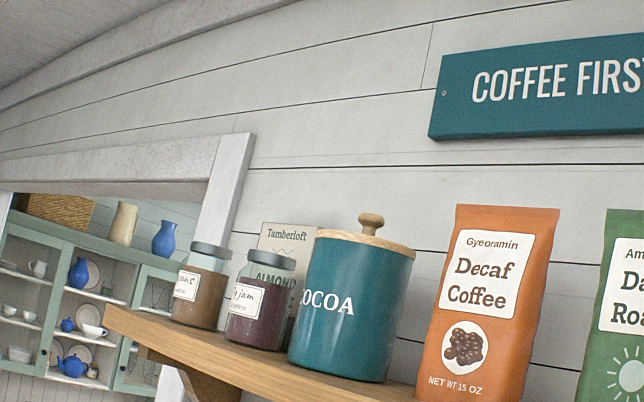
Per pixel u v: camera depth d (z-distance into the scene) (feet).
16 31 6.981
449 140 2.818
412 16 3.241
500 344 1.820
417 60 3.116
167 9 5.428
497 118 2.587
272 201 3.571
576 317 2.137
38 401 11.351
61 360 11.660
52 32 6.810
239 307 2.669
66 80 7.026
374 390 1.956
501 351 1.809
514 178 2.515
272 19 4.204
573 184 2.312
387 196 2.978
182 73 4.899
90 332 11.440
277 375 1.986
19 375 11.091
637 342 1.499
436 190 2.784
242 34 4.423
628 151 2.179
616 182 2.180
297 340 2.277
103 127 5.766
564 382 2.083
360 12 3.557
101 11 5.970
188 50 4.964
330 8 3.775
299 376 1.920
